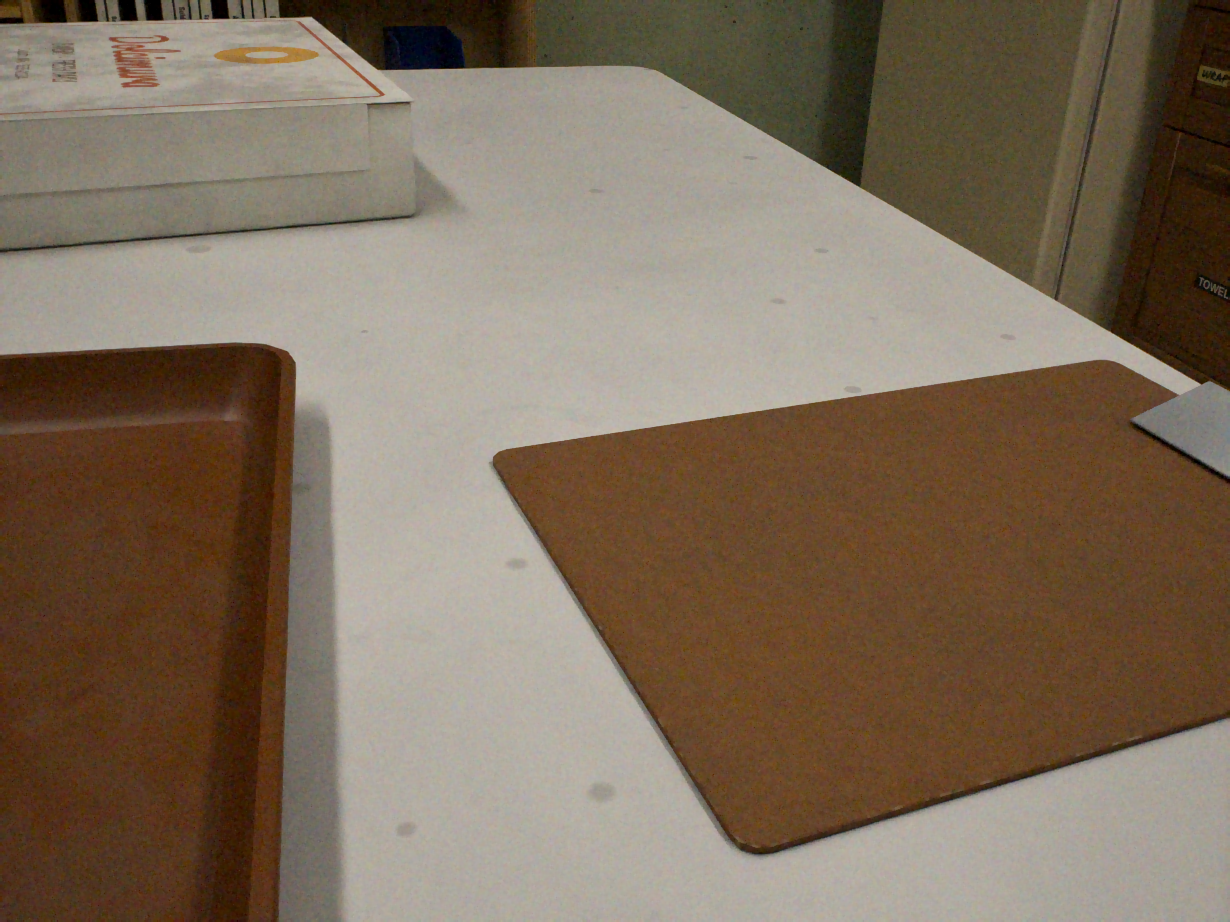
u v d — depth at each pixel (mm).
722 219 792
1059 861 301
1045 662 370
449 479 466
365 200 754
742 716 342
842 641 376
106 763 318
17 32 907
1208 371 2074
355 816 307
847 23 3014
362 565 410
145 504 438
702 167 913
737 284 679
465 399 531
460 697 350
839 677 360
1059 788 325
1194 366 2105
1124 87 2142
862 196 855
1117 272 2329
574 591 398
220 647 364
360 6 2654
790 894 289
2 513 429
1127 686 360
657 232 762
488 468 475
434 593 397
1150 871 300
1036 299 673
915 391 548
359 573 406
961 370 579
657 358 580
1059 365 581
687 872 294
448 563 413
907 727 340
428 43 2707
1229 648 379
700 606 390
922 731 339
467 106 1082
